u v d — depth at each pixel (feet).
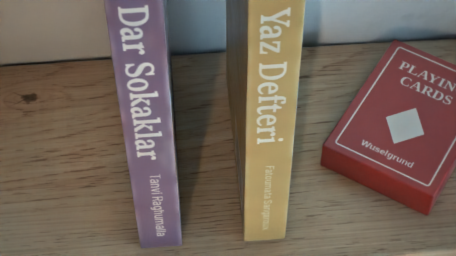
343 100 1.813
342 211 1.659
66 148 1.751
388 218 1.649
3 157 1.740
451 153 1.655
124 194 1.687
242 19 1.289
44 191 1.693
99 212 1.664
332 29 1.883
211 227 1.643
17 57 1.879
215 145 1.751
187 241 1.626
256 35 1.217
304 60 1.876
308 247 1.616
